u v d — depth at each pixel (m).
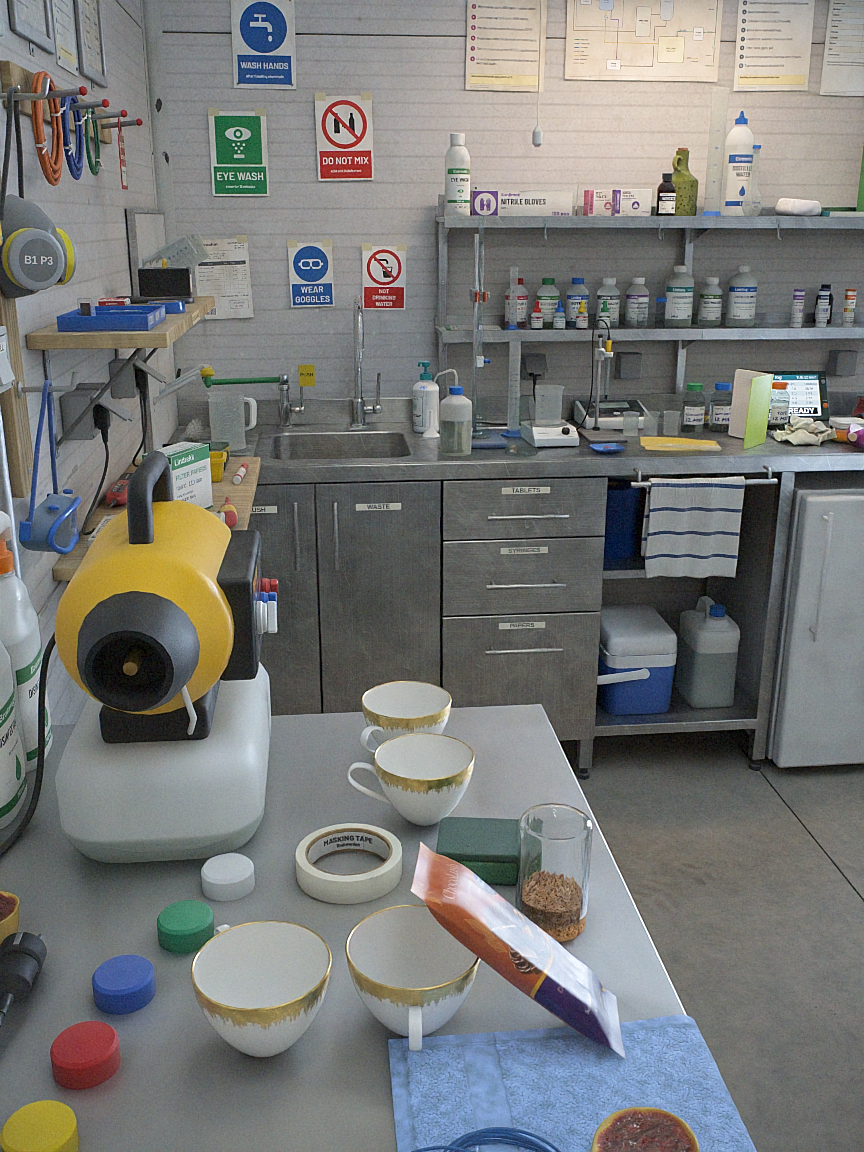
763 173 3.041
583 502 2.710
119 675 0.933
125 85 2.466
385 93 2.879
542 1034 0.805
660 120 2.970
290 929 0.826
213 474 2.195
